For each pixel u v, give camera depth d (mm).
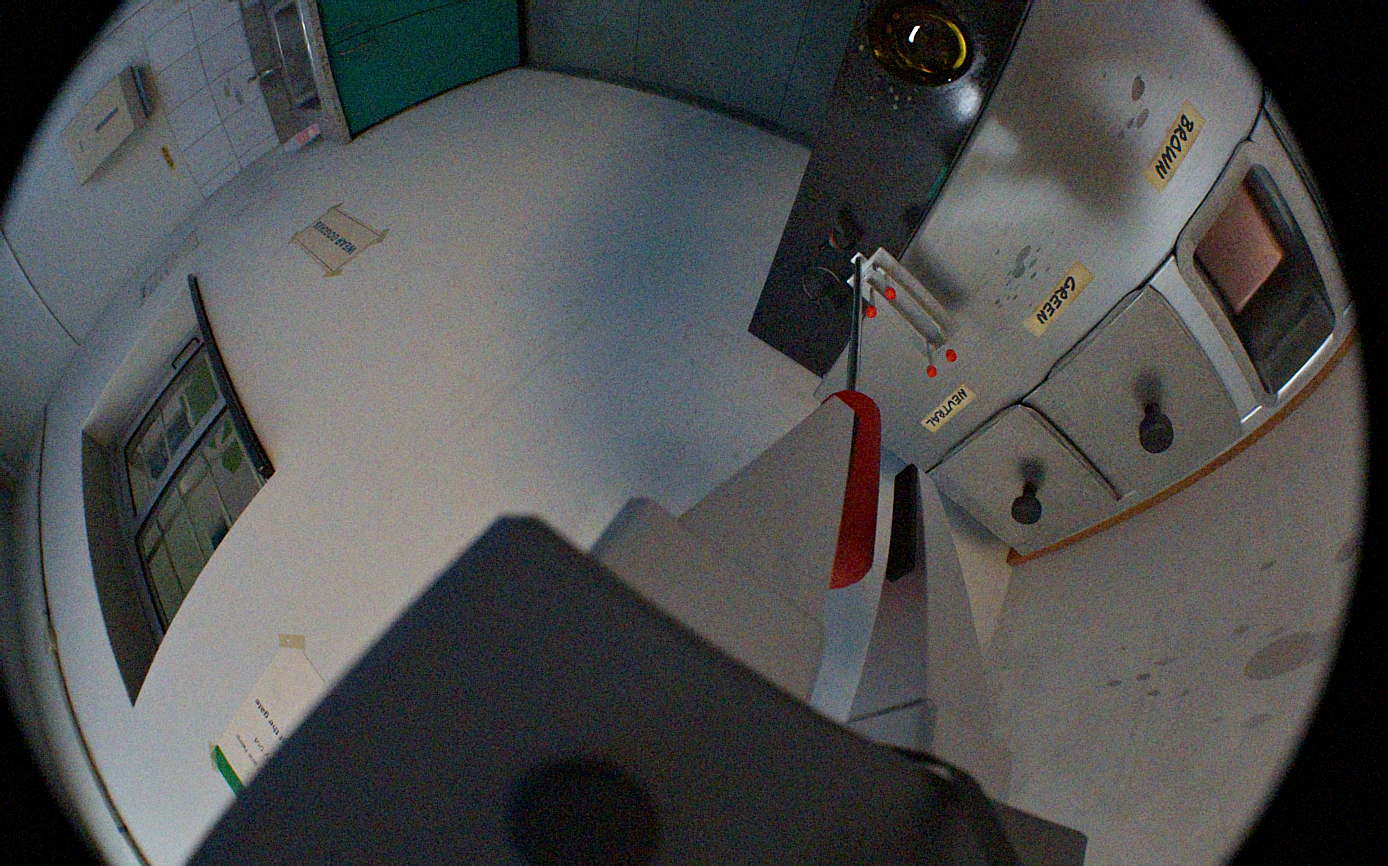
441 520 469
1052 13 61
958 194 177
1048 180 133
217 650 335
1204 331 100
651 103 1057
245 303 599
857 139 324
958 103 233
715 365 603
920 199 331
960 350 249
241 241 697
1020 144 131
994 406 258
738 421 566
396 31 740
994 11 140
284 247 679
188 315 675
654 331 621
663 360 598
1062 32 66
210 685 308
